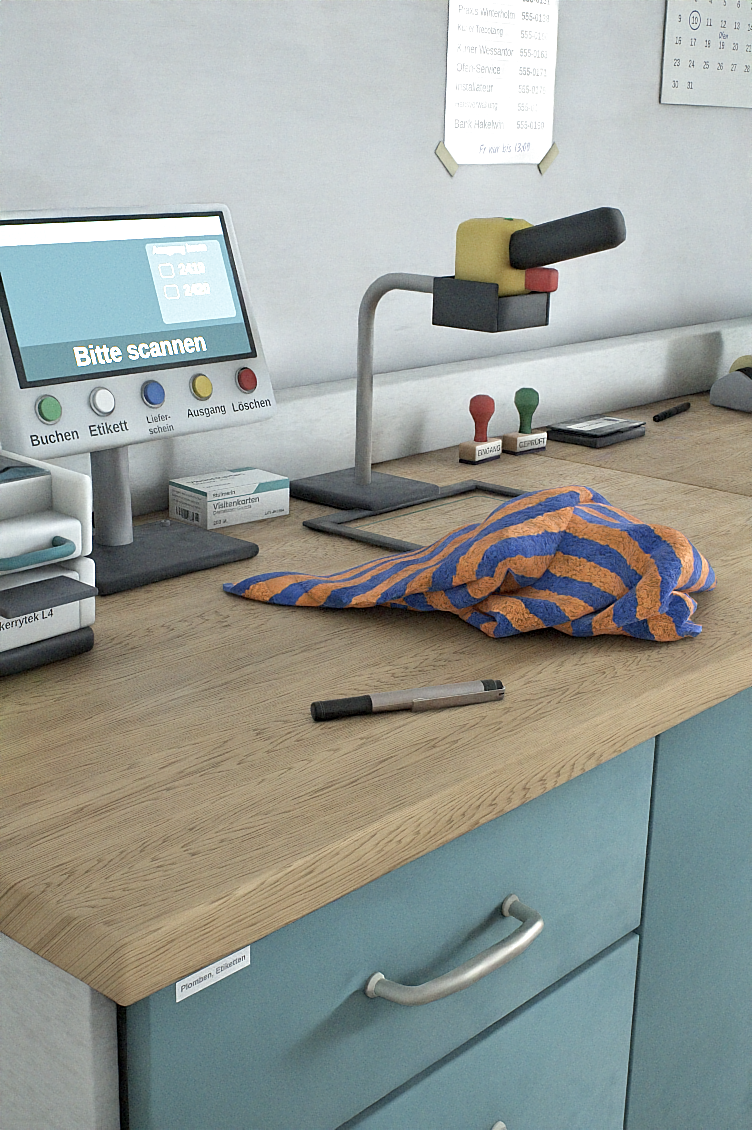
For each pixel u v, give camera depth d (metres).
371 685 1.008
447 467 1.646
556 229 1.273
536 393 1.709
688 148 2.137
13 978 0.776
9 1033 0.790
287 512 1.434
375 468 1.633
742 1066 1.305
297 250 1.606
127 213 1.227
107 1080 0.754
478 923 0.942
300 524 1.402
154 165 1.442
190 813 0.817
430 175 1.739
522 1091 1.026
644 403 2.042
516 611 1.091
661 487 1.579
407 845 0.835
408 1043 0.911
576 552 1.122
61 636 1.026
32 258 1.153
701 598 1.211
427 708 0.967
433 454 1.708
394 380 1.668
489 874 0.940
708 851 1.167
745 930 1.250
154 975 0.706
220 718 0.947
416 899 0.887
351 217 1.657
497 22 1.771
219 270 1.288
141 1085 0.753
